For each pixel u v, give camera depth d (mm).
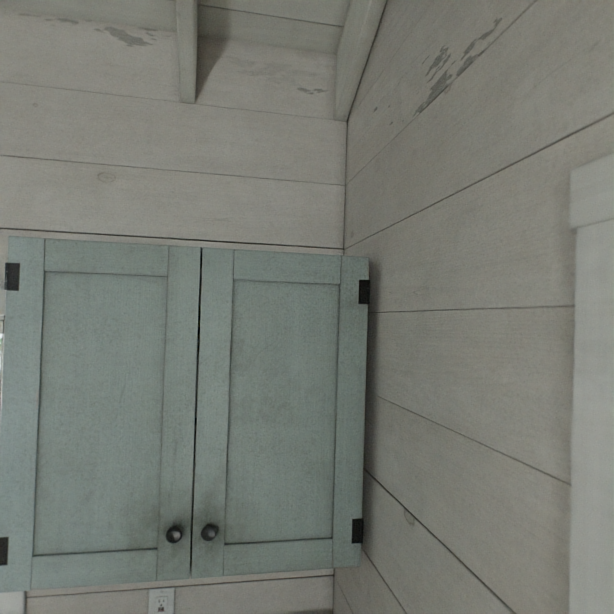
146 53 1363
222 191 1396
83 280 1025
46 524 1005
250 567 1078
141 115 1354
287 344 1109
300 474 1111
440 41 874
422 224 926
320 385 1123
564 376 544
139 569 1032
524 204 625
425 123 925
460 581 745
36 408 997
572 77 547
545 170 588
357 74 1327
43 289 1005
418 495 903
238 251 1082
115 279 1038
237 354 1087
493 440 673
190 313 1060
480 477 703
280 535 1100
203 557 1059
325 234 1455
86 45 1332
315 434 1119
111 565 1022
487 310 699
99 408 1028
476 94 747
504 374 654
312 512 1116
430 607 839
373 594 1115
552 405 561
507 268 656
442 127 855
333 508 1119
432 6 911
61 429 1013
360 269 1137
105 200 1333
